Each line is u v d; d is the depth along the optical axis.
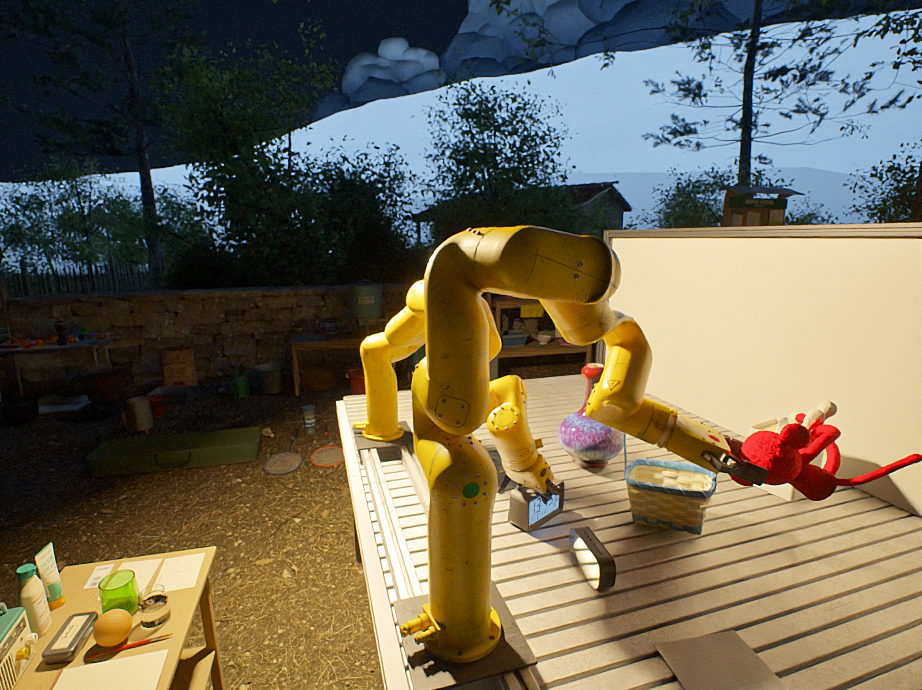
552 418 1.733
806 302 1.327
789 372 1.390
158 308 4.440
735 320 1.561
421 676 0.653
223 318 4.616
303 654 1.633
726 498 1.188
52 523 2.387
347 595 1.912
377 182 7.679
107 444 3.067
